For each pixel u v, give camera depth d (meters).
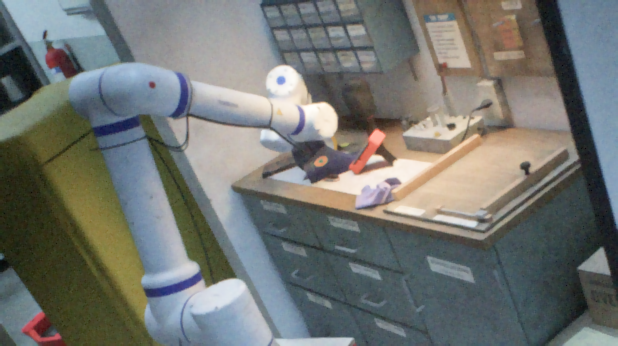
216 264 4.170
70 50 5.615
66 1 5.098
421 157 2.821
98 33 5.052
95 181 3.572
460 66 2.743
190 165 3.207
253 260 3.447
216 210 3.305
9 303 5.898
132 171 2.224
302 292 3.430
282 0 3.016
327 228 2.900
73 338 4.008
